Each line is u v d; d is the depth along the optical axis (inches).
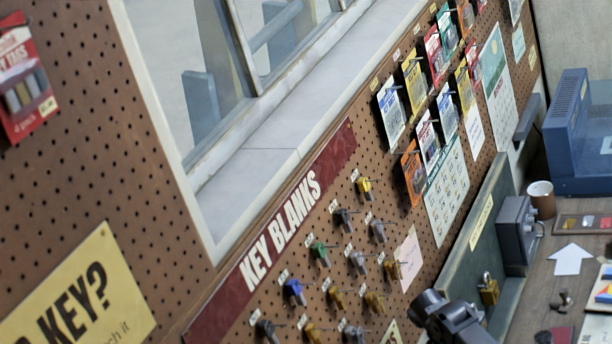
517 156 102.42
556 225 92.51
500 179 86.02
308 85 65.28
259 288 48.36
